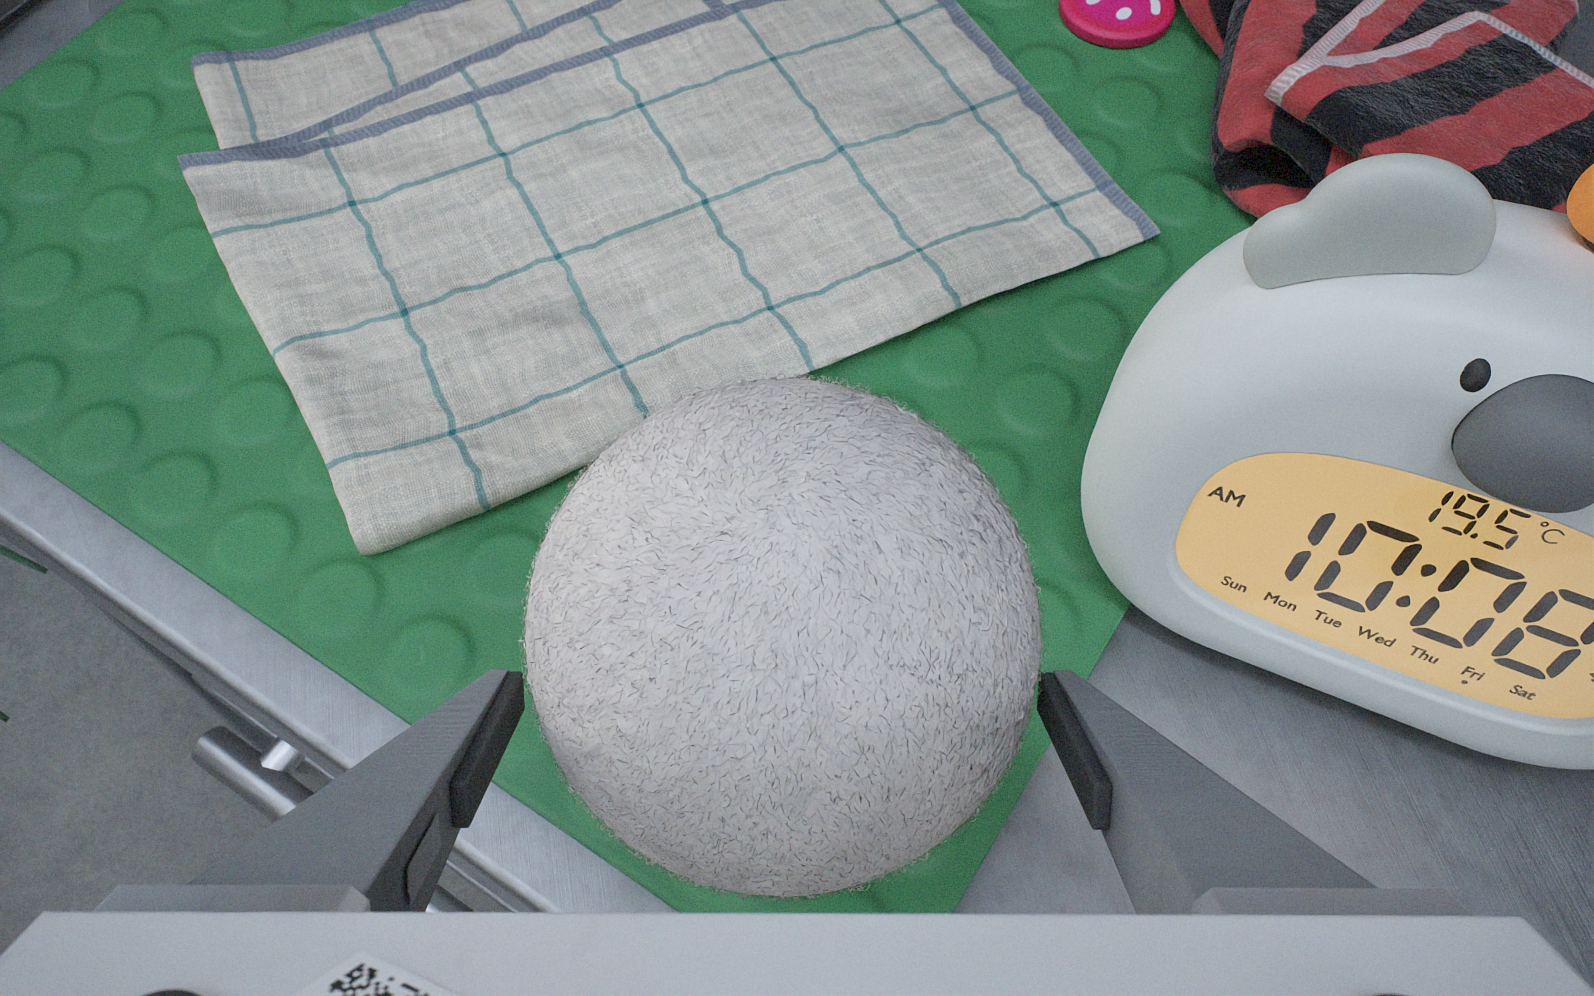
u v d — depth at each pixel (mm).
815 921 90
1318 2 319
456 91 337
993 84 336
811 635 139
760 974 84
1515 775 244
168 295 307
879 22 350
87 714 1110
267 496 278
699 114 330
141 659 1136
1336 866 117
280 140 328
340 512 275
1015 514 272
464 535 272
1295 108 283
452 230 310
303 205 314
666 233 309
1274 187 304
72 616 1159
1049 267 300
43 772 1084
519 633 260
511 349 291
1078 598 261
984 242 303
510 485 269
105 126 338
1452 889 234
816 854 148
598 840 238
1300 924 90
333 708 256
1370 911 106
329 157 324
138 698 1117
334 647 259
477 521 273
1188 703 253
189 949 87
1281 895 108
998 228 308
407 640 259
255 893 109
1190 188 319
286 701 257
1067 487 275
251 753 343
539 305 298
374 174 321
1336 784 244
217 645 264
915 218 309
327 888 109
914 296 293
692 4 353
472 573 267
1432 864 236
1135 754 143
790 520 142
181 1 363
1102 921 90
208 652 263
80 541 277
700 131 326
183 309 305
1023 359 293
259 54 346
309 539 272
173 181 327
